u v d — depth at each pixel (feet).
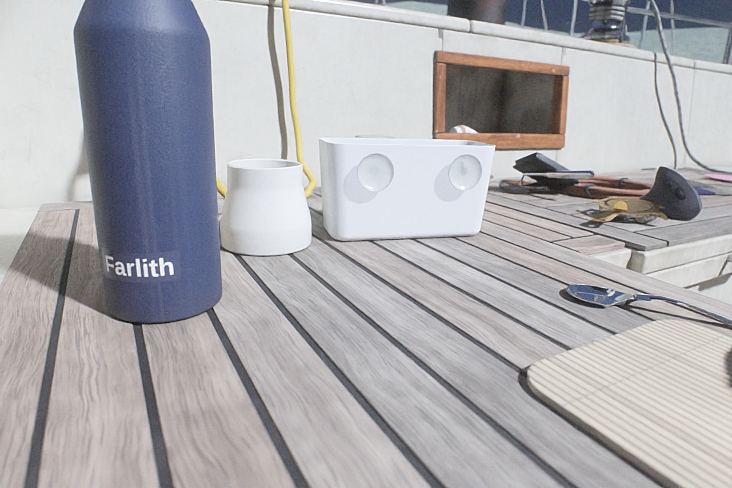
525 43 3.552
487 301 1.272
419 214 1.786
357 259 1.570
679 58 4.591
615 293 1.317
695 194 2.315
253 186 1.516
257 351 0.977
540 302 1.278
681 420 0.772
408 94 3.129
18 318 1.068
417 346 1.023
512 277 1.460
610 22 4.339
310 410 0.797
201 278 1.100
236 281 1.343
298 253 1.609
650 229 2.158
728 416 0.783
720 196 3.164
